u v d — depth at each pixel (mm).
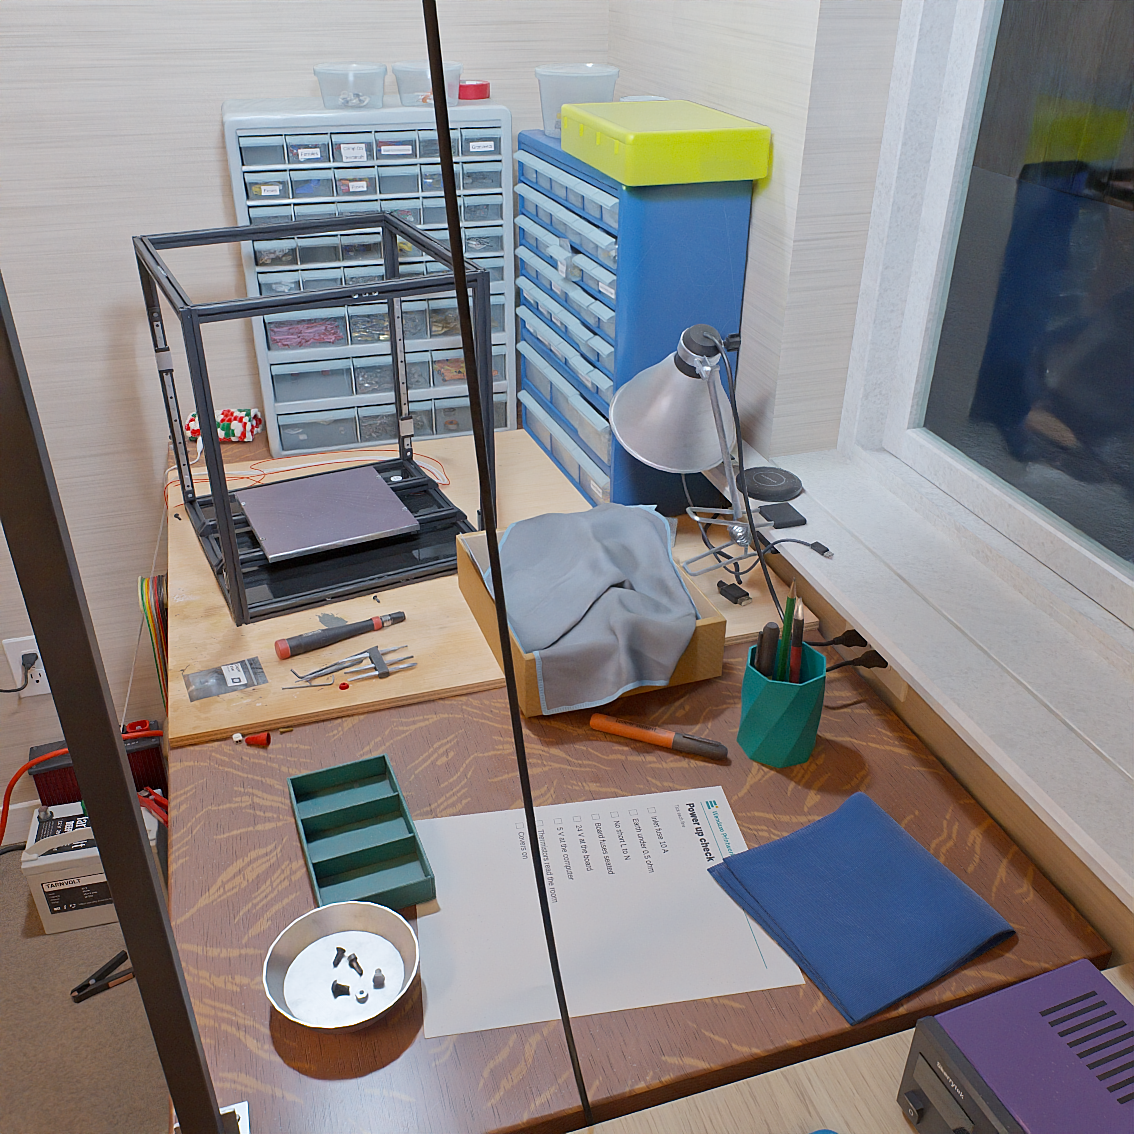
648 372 1150
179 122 1456
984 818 944
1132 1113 602
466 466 1526
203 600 1216
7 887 1836
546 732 1040
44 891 1703
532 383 1577
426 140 1432
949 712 875
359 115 1367
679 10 1334
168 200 1499
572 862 894
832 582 1038
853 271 1196
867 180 1147
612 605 1068
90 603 1755
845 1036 764
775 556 1306
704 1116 688
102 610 1768
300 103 1427
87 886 1720
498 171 1473
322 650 1134
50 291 1510
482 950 816
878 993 780
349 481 1384
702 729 1046
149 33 1396
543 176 1406
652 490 1358
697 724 1052
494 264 1503
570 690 1021
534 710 1037
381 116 1375
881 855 883
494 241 1555
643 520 1214
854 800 928
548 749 1018
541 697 1015
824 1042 759
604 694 1022
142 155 1462
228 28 1420
